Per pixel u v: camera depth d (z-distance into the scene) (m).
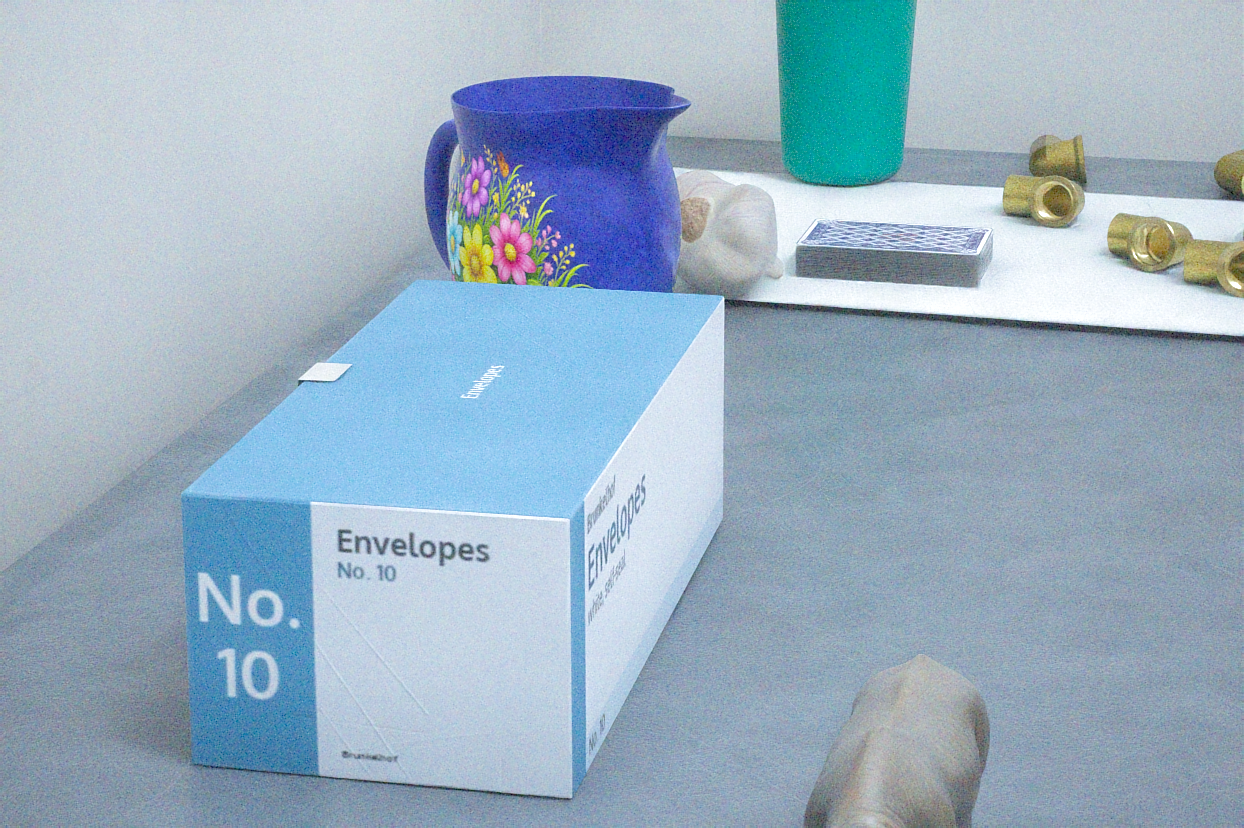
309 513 0.792
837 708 0.866
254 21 1.291
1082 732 0.848
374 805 0.798
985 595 0.961
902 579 0.977
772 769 0.823
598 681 0.825
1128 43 1.684
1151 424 1.150
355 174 1.444
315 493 0.797
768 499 1.059
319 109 1.384
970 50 1.708
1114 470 1.093
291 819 0.790
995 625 0.933
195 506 0.799
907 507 1.052
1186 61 1.679
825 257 1.353
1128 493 1.066
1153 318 1.287
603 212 1.148
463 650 0.794
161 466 1.105
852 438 1.132
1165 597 0.957
